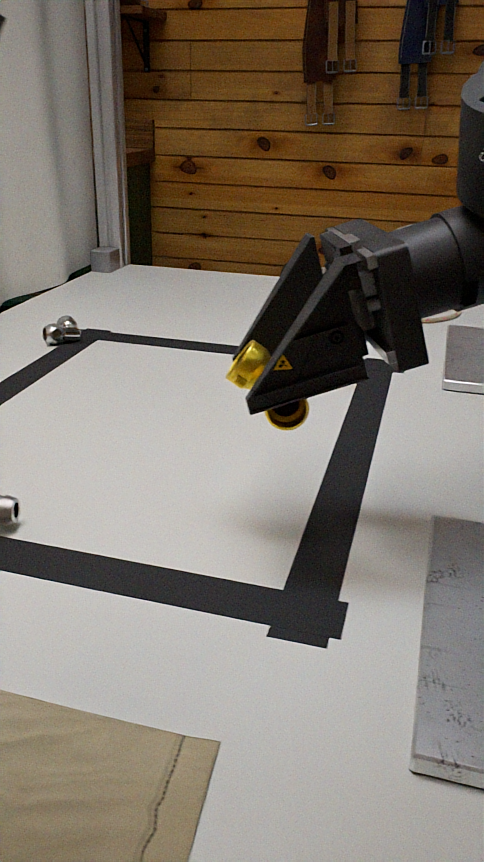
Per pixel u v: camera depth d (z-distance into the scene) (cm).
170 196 249.4
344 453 61.4
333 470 58.5
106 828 29.5
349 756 33.2
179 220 252.0
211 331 92.4
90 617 41.6
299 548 48.3
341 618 41.9
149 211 251.2
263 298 107.9
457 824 30.2
